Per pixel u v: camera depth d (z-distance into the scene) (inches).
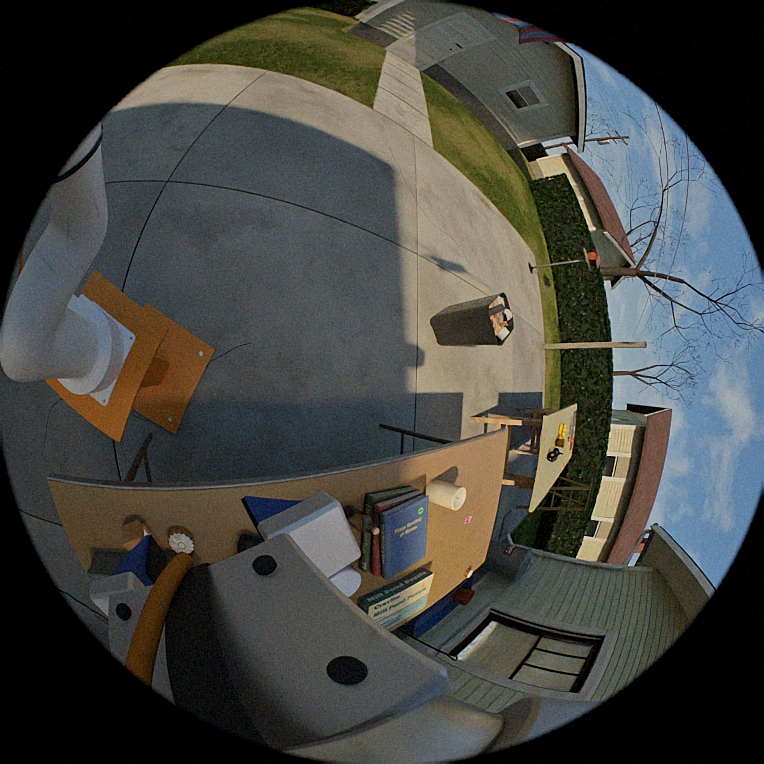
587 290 177.23
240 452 39.41
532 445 114.24
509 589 82.06
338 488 19.69
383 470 22.88
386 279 61.26
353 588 18.70
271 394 43.65
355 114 50.32
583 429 184.36
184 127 19.25
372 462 22.79
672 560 35.50
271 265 42.15
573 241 181.99
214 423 36.42
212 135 25.58
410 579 24.80
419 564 27.18
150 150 16.25
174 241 28.43
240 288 38.64
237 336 39.04
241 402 39.85
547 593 71.07
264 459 42.42
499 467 40.52
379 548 19.46
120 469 23.06
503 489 115.73
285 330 45.13
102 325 6.80
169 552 9.72
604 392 170.37
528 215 170.32
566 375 198.69
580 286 183.85
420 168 71.24
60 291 2.03
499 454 40.03
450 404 79.39
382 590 22.35
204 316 34.67
